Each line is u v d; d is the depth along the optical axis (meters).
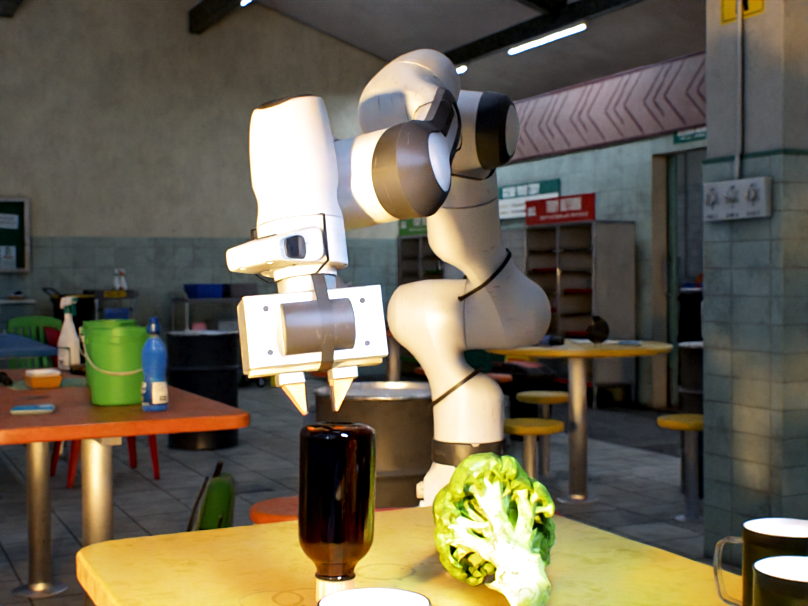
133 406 2.972
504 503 1.194
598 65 10.816
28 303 10.821
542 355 5.095
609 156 9.767
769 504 4.055
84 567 1.334
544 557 1.218
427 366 1.753
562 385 10.336
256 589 1.214
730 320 4.219
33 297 10.900
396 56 12.231
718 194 4.207
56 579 4.123
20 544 4.675
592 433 7.804
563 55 10.822
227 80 11.686
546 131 10.615
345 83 12.253
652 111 9.197
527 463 4.917
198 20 11.194
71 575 4.177
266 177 1.111
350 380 1.119
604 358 5.253
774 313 4.015
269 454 7.002
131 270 11.299
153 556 1.362
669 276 9.329
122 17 11.213
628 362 9.380
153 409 2.856
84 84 11.067
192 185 11.549
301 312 1.077
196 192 11.569
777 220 3.994
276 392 10.795
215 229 11.662
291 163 1.103
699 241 14.068
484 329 1.720
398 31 11.464
